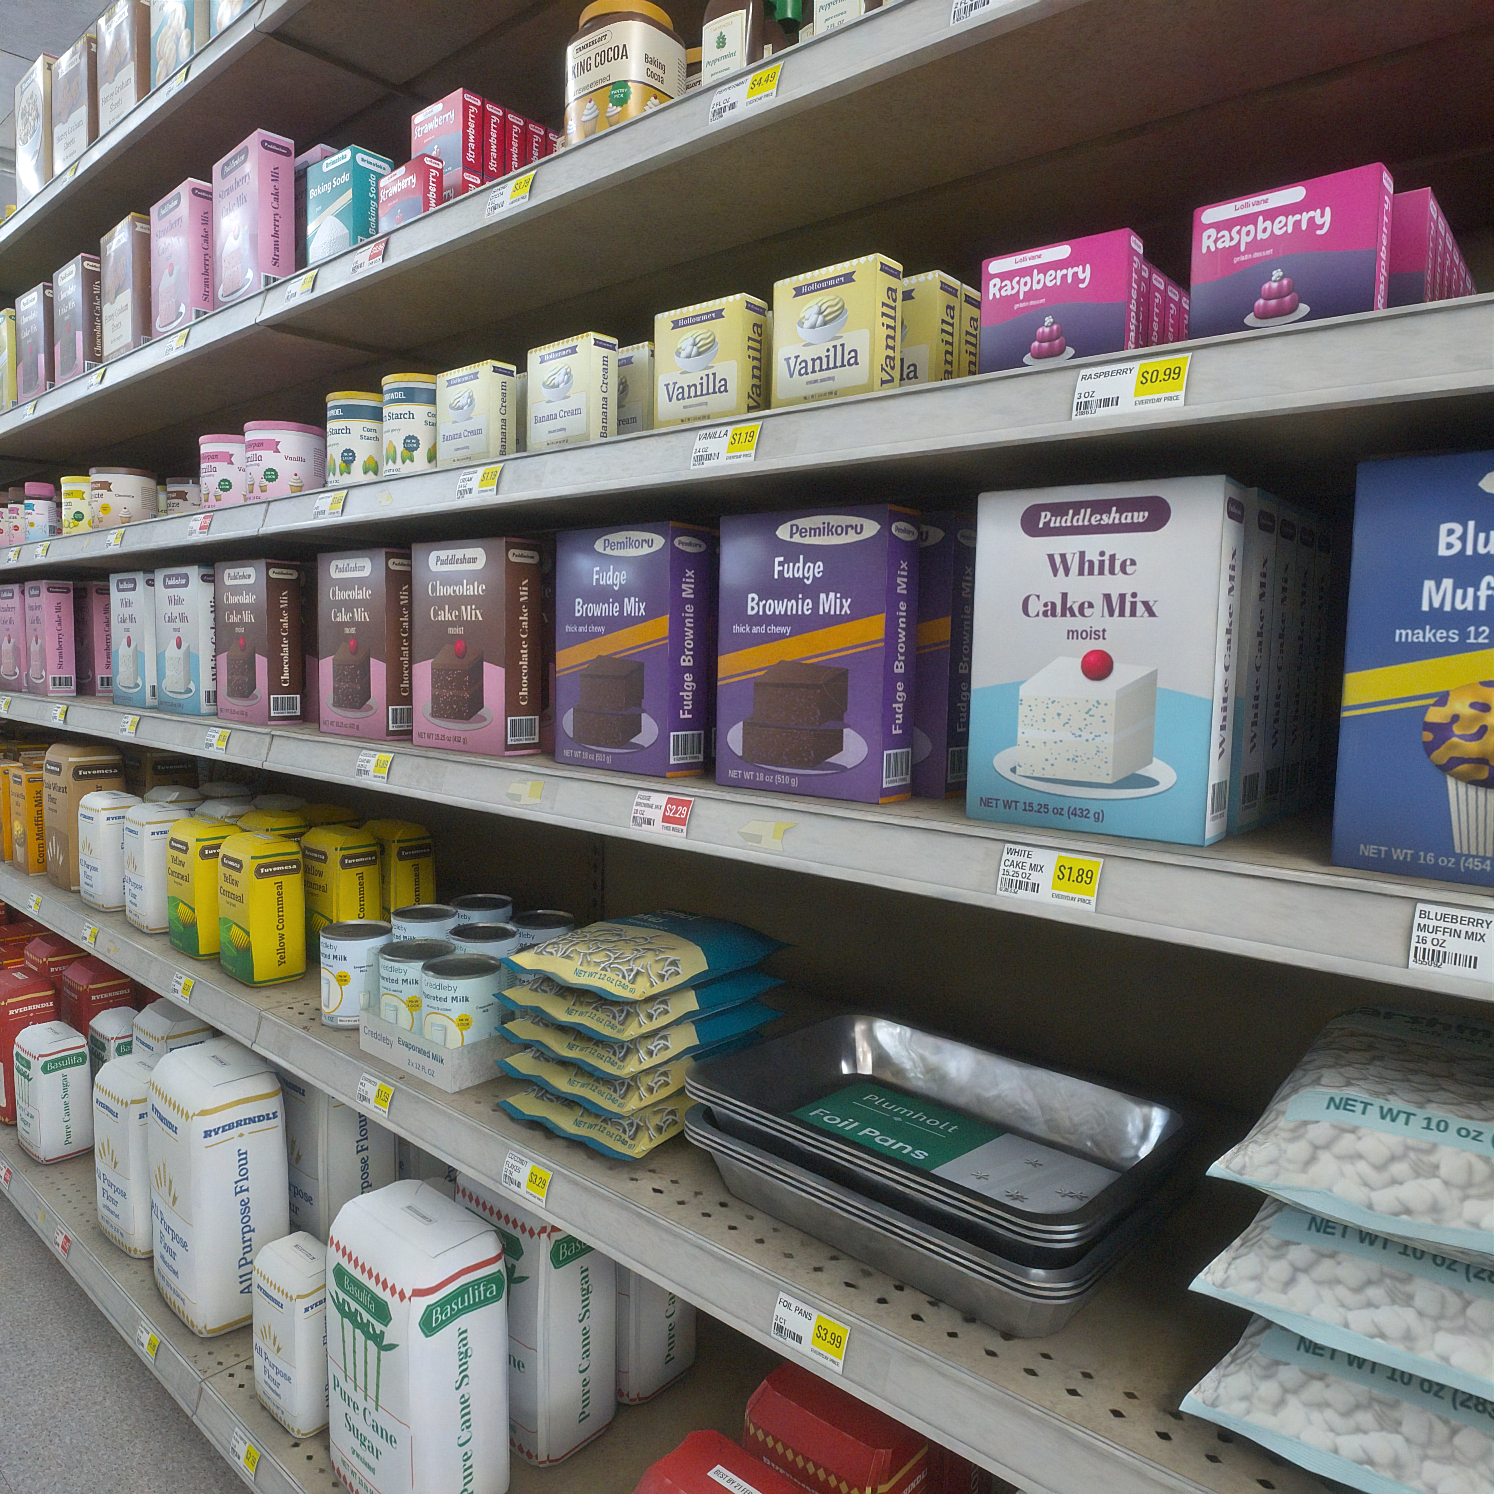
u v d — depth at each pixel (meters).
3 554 1.770
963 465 0.662
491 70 1.167
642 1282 1.108
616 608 0.820
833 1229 0.713
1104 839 0.566
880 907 1.211
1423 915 0.454
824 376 0.675
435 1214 0.989
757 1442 0.805
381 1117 0.987
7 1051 1.710
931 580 0.704
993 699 0.613
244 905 1.238
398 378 1.004
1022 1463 0.569
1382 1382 0.509
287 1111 1.345
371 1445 0.948
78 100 1.516
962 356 0.702
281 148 1.170
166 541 1.291
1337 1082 0.533
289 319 1.103
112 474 1.534
